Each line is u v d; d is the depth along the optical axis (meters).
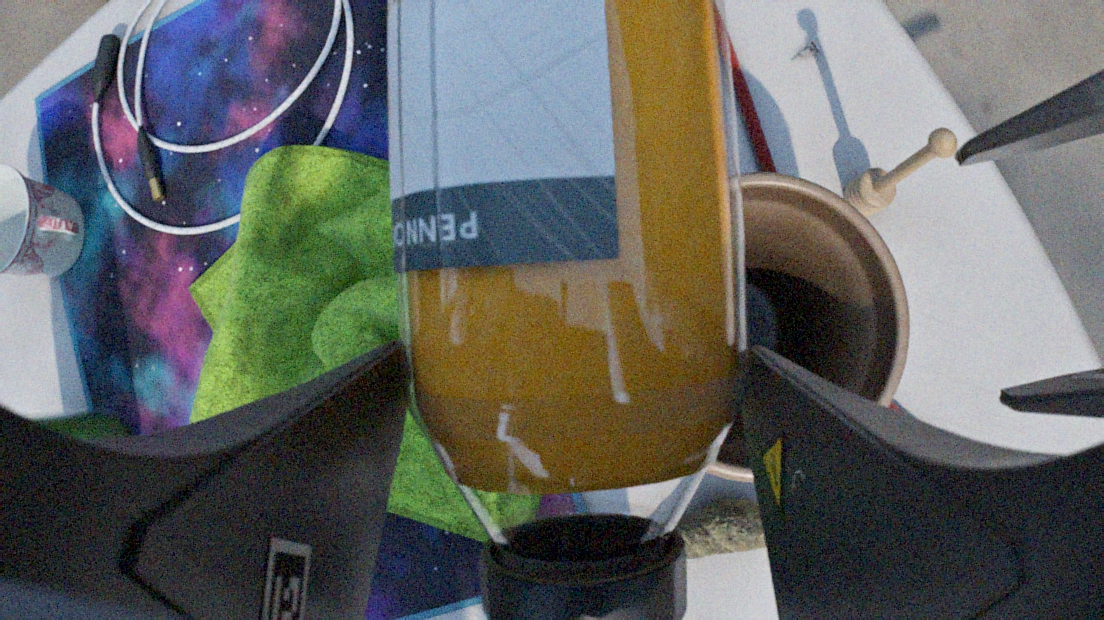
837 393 0.102
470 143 0.112
